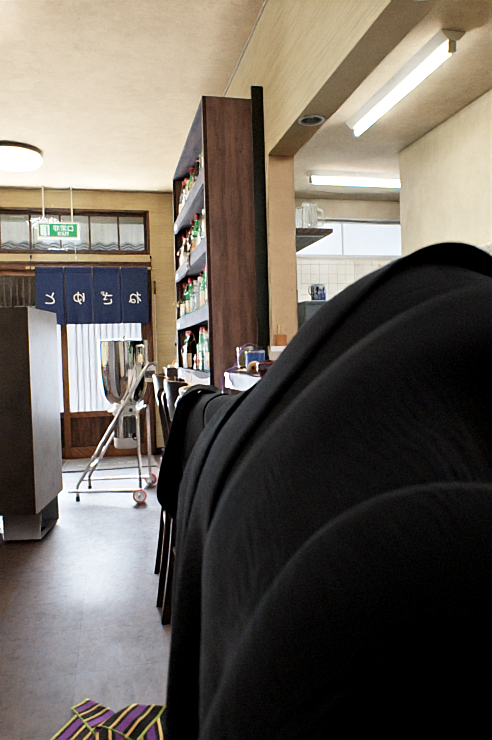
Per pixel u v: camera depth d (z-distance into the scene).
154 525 3.563
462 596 0.251
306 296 6.206
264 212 2.828
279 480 0.348
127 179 5.448
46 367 3.490
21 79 3.406
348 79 2.014
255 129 2.808
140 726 1.623
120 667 1.960
